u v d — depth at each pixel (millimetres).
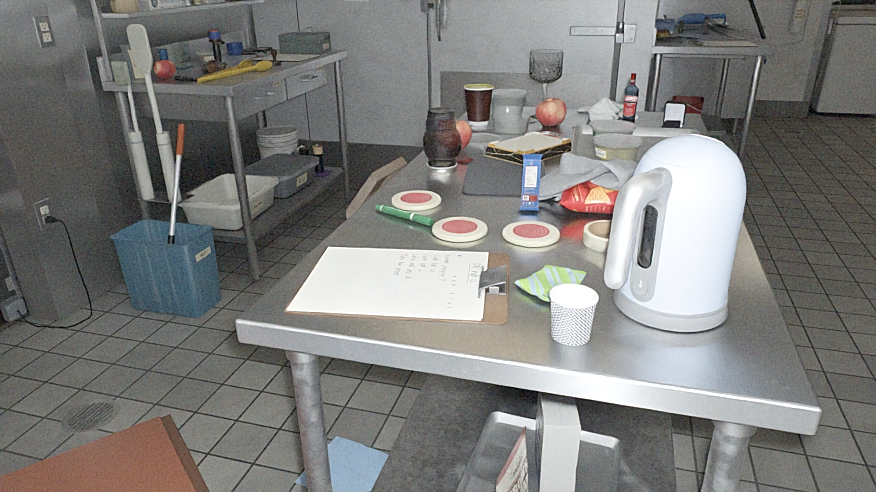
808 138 4986
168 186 2694
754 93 3521
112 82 2649
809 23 5312
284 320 876
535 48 3324
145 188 2741
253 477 1787
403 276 980
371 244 1108
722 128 3788
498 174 1447
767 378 734
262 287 2846
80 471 1210
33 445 1926
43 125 2443
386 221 1205
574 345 804
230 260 3115
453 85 3529
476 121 1887
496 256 1045
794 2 5232
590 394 760
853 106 5550
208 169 3529
